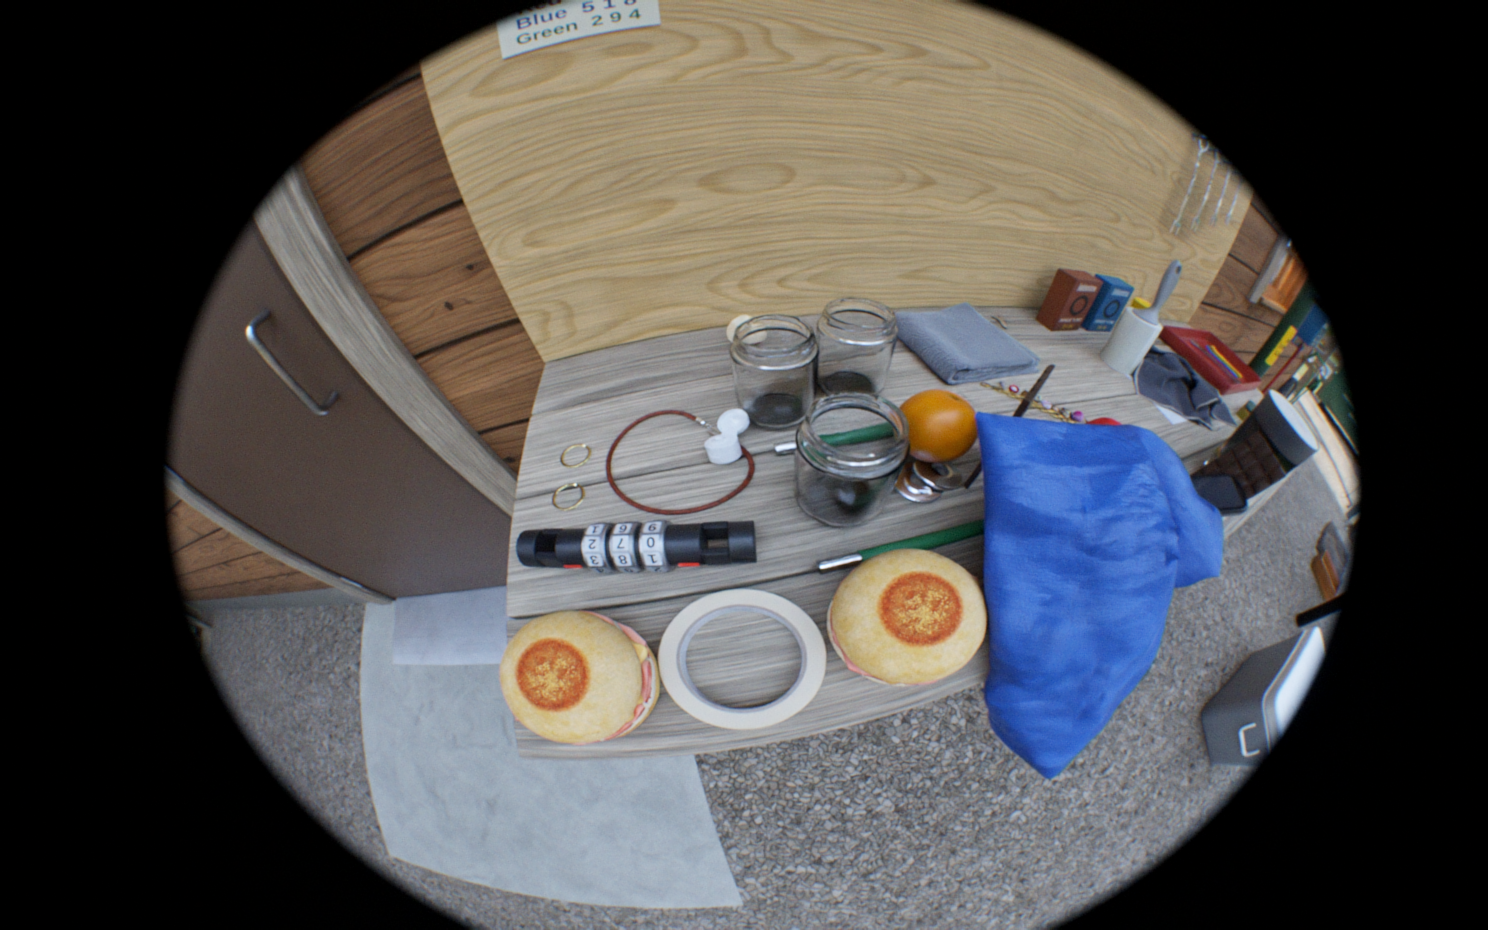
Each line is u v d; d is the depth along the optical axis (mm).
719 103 221
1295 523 994
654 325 453
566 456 355
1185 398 373
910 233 389
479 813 648
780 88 212
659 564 255
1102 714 154
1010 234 392
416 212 234
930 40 147
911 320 432
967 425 275
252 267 149
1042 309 475
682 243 362
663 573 281
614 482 329
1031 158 279
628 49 146
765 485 325
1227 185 203
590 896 506
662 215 326
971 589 207
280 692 723
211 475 325
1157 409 374
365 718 779
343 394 387
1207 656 776
